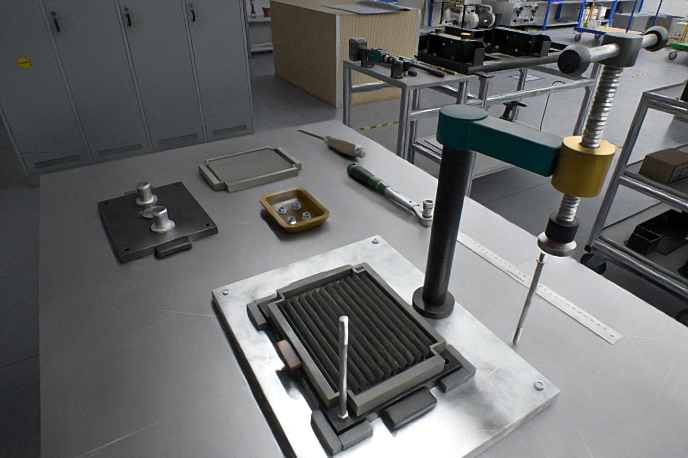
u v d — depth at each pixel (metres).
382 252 0.727
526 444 0.465
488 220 0.855
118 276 0.697
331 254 0.720
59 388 0.517
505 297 0.665
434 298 0.593
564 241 0.420
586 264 2.142
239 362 0.555
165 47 2.866
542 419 0.490
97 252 0.751
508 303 0.654
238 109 3.327
